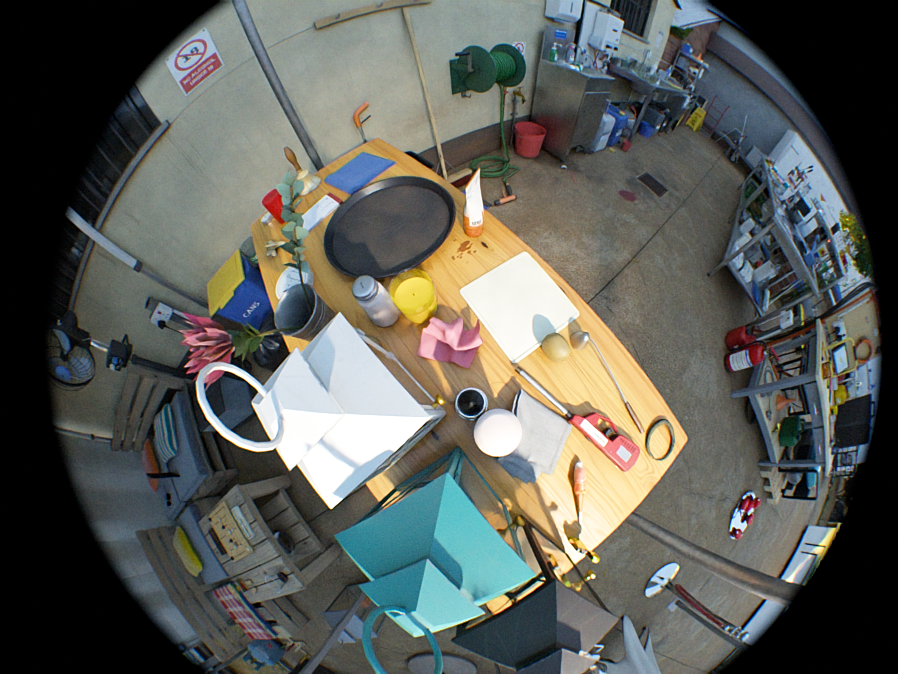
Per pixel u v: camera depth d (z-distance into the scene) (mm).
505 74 876
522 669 77
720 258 1457
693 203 1648
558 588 144
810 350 458
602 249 1468
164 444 728
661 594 758
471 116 1353
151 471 659
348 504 1106
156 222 464
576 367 398
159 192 387
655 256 1452
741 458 985
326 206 519
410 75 850
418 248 466
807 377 429
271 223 535
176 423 885
